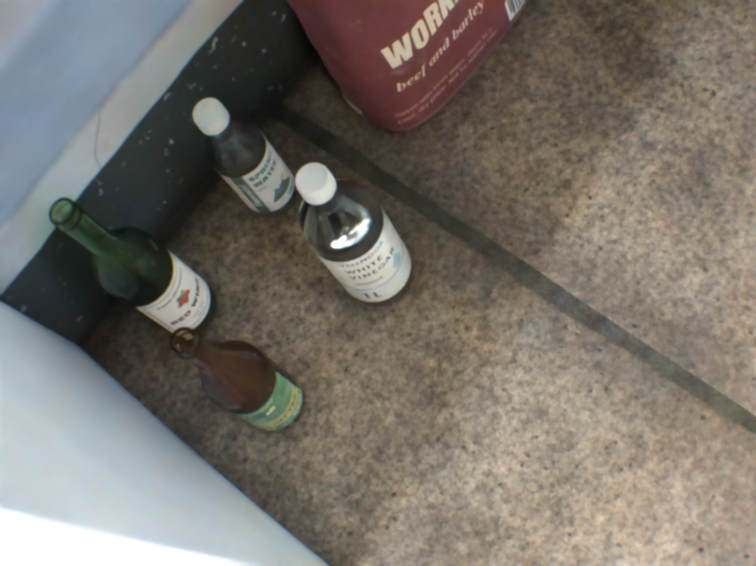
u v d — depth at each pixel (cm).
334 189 91.6
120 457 76.9
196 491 87.8
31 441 60.3
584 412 104.2
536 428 104.5
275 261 117.4
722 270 106.9
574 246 111.2
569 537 99.7
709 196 110.3
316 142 122.5
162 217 120.3
